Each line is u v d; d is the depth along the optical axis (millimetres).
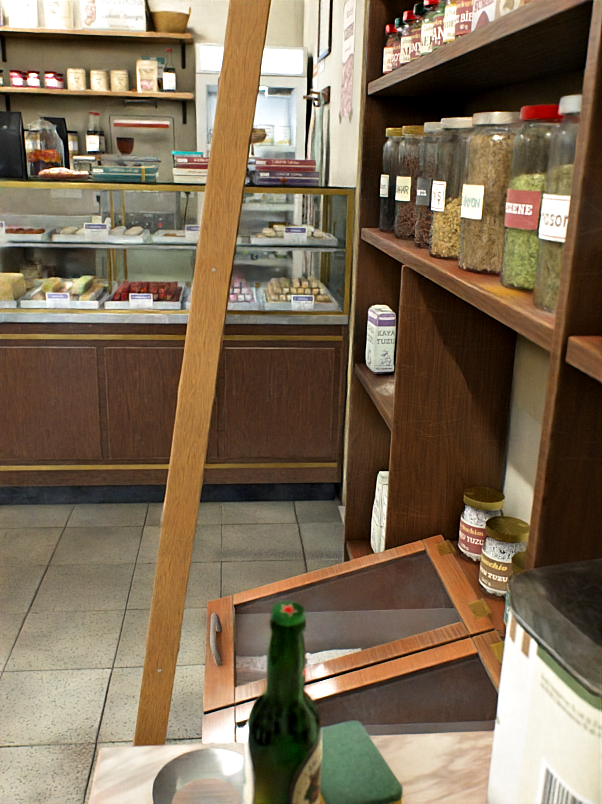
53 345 3007
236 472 3230
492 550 1195
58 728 1985
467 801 684
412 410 1320
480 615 1145
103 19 4494
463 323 1283
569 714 552
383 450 1809
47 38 4711
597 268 644
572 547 720
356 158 2921
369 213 1647
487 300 860
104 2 4469
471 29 986
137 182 3471
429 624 1425
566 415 680
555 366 671
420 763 725
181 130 4956
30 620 2438
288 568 2789
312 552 2906
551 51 902
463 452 1351
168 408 3116
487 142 965
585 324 657
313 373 3128
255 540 2986
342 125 3265
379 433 1796
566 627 562
